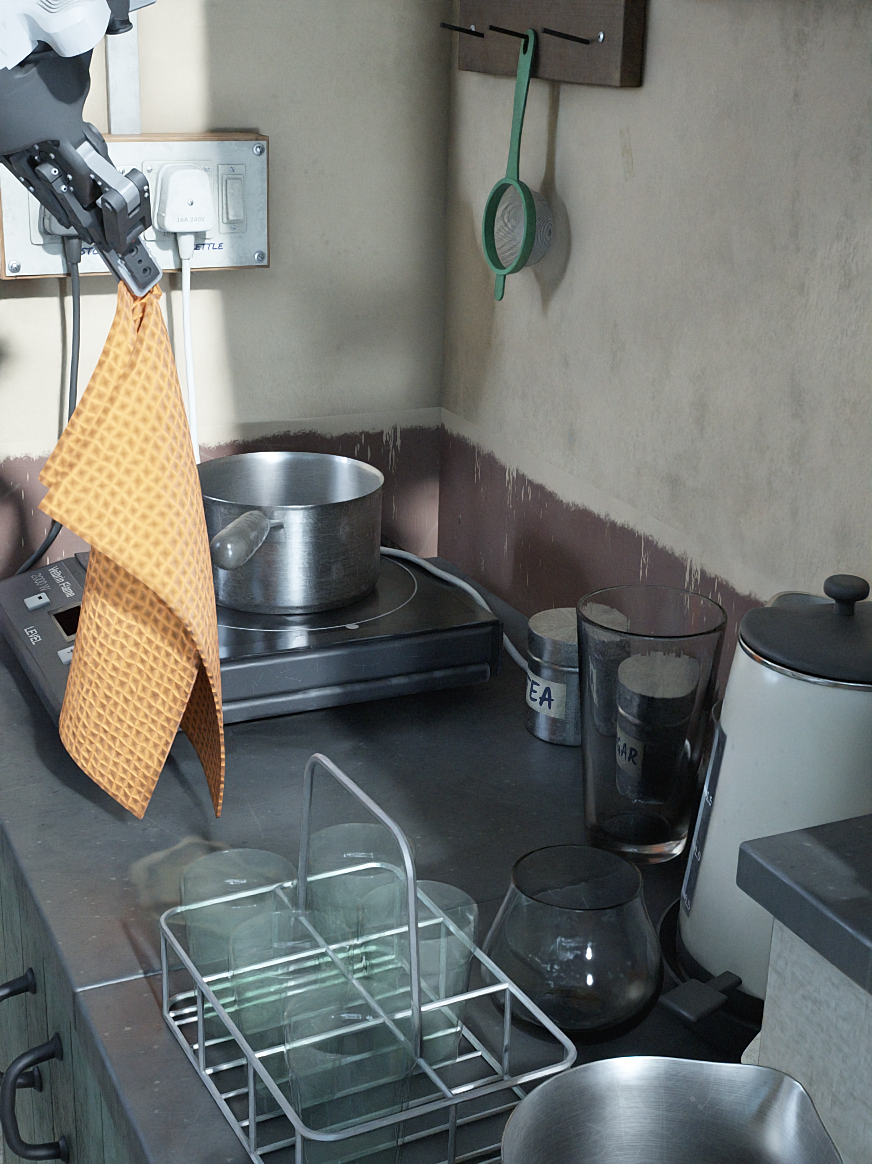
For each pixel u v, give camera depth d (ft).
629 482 4.304
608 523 4.428
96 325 4.764
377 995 3.005
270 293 4.955
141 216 2.934
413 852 3.535
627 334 4.227
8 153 2.797
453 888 3.395
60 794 3.750
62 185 2.897
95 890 3.352
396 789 3.815
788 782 2.756
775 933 2.258
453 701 4.304
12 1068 3.863
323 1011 2.956
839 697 2.692
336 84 4.839
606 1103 1.867
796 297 3.576
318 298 5.025
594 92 4.236
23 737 4.032
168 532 3.134
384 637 4.157
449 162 5.054
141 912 3.276
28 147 2.787
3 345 4.670
